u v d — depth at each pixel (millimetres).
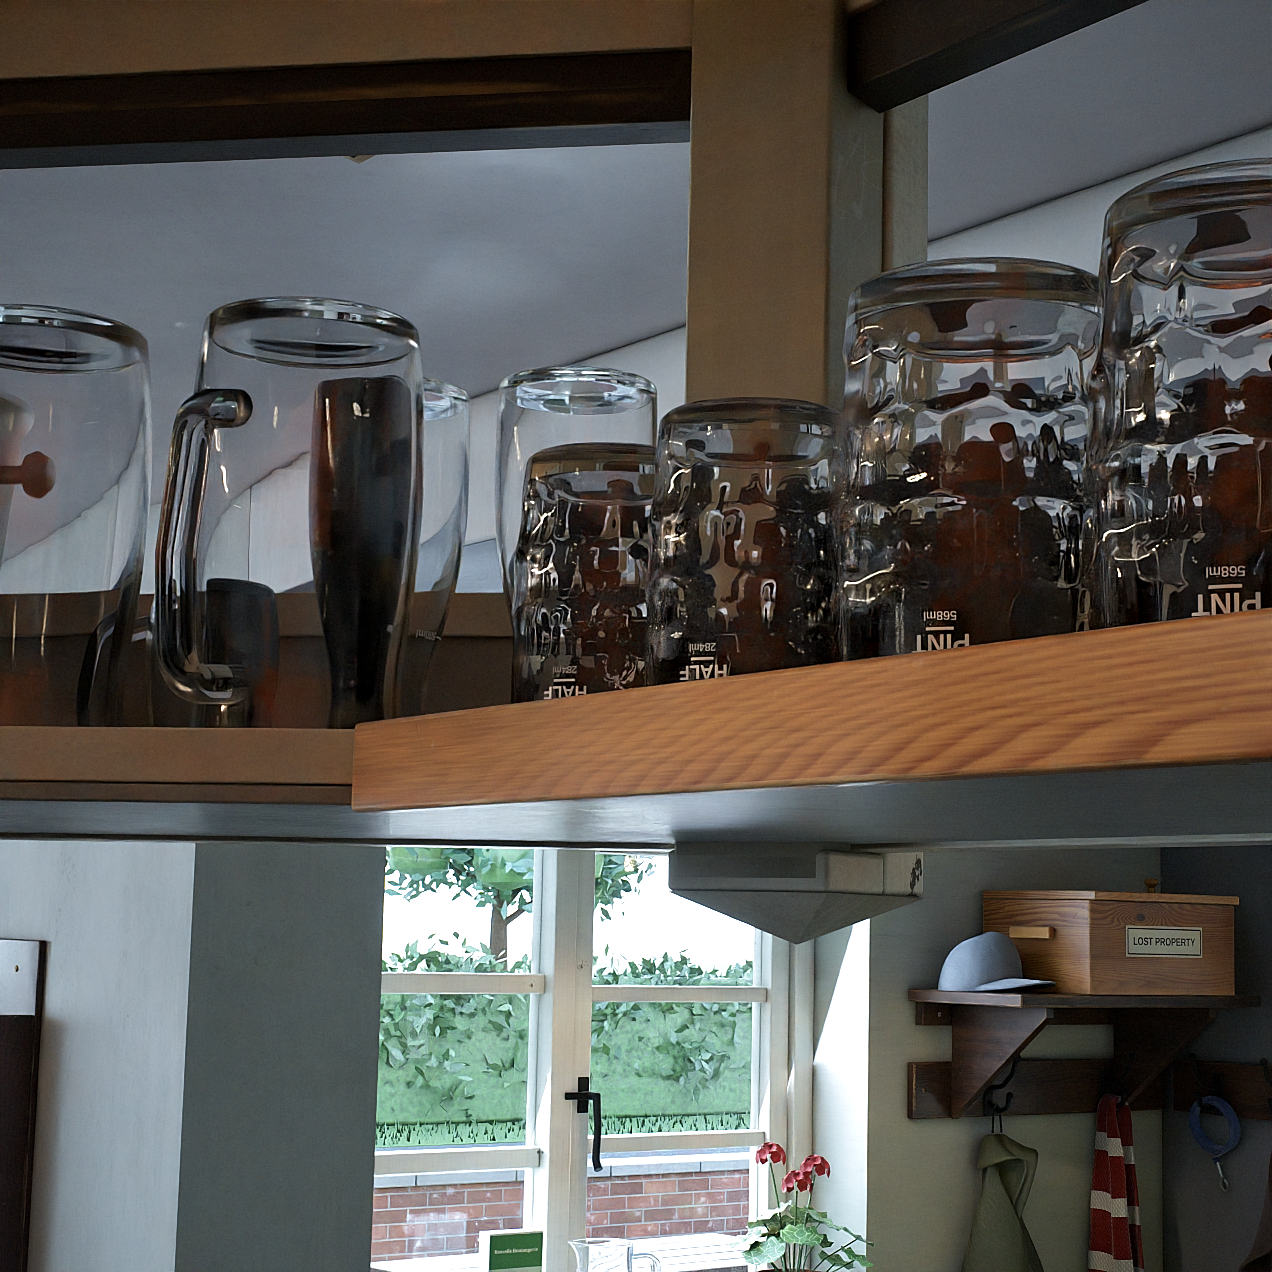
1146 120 1470
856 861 1138
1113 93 1424
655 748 699
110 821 1082
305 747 889
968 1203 4136
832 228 1160
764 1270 3948
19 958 3135
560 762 742
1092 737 550
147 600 1263
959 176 1586
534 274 1849
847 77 1183
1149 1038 4285
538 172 1599
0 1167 3021
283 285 1898
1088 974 3970
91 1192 2878
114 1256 2801
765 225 1178
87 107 1295
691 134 1211
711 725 676
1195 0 1281
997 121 1478
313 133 1268
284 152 1296
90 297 1949
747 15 1200
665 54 1237
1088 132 1494
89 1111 2908
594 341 2055
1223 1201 4306
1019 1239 4066
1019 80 1406
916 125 1242
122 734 904
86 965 2962
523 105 1248
